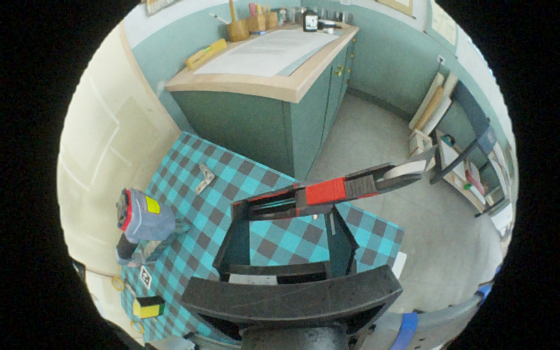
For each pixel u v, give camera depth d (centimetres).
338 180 7.9
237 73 28.2
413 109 114.2
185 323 17.8
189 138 38.8
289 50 32.8
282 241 26.7
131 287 18.8
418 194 97.4
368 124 128.3
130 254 15.1
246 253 11.1
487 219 59.2
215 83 28.7
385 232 25.5
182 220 26.5
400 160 111.1
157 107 35.8
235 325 7.0
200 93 35.7
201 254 25.9
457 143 95.3
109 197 24.5
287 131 37.3
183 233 27.7
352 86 137.8
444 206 88.8
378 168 6.4
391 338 5.3
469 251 58.3
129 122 26.7
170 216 20.3
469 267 48.1
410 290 66.3
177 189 32.2
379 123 128.8
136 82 21.8
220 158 34.7
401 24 43.9
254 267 7.0
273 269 6.8
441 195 93.5
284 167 55.6
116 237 27.3
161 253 25.5
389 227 25.8
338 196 7.8
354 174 7.3
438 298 51.4
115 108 18.5
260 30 49.2
